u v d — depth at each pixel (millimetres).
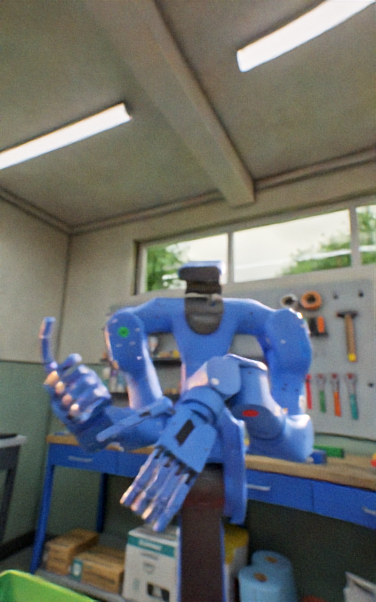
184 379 968
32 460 3146
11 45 1844
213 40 1751
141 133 2348
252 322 989
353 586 1733
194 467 568
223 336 981
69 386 519
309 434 884
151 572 1959
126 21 1519
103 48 1810
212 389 653
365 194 2519
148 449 2069
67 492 3043
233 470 920
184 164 2640
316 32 1656
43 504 2360
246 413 698
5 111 2238
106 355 3010
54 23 1726
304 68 1886
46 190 3066
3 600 701
